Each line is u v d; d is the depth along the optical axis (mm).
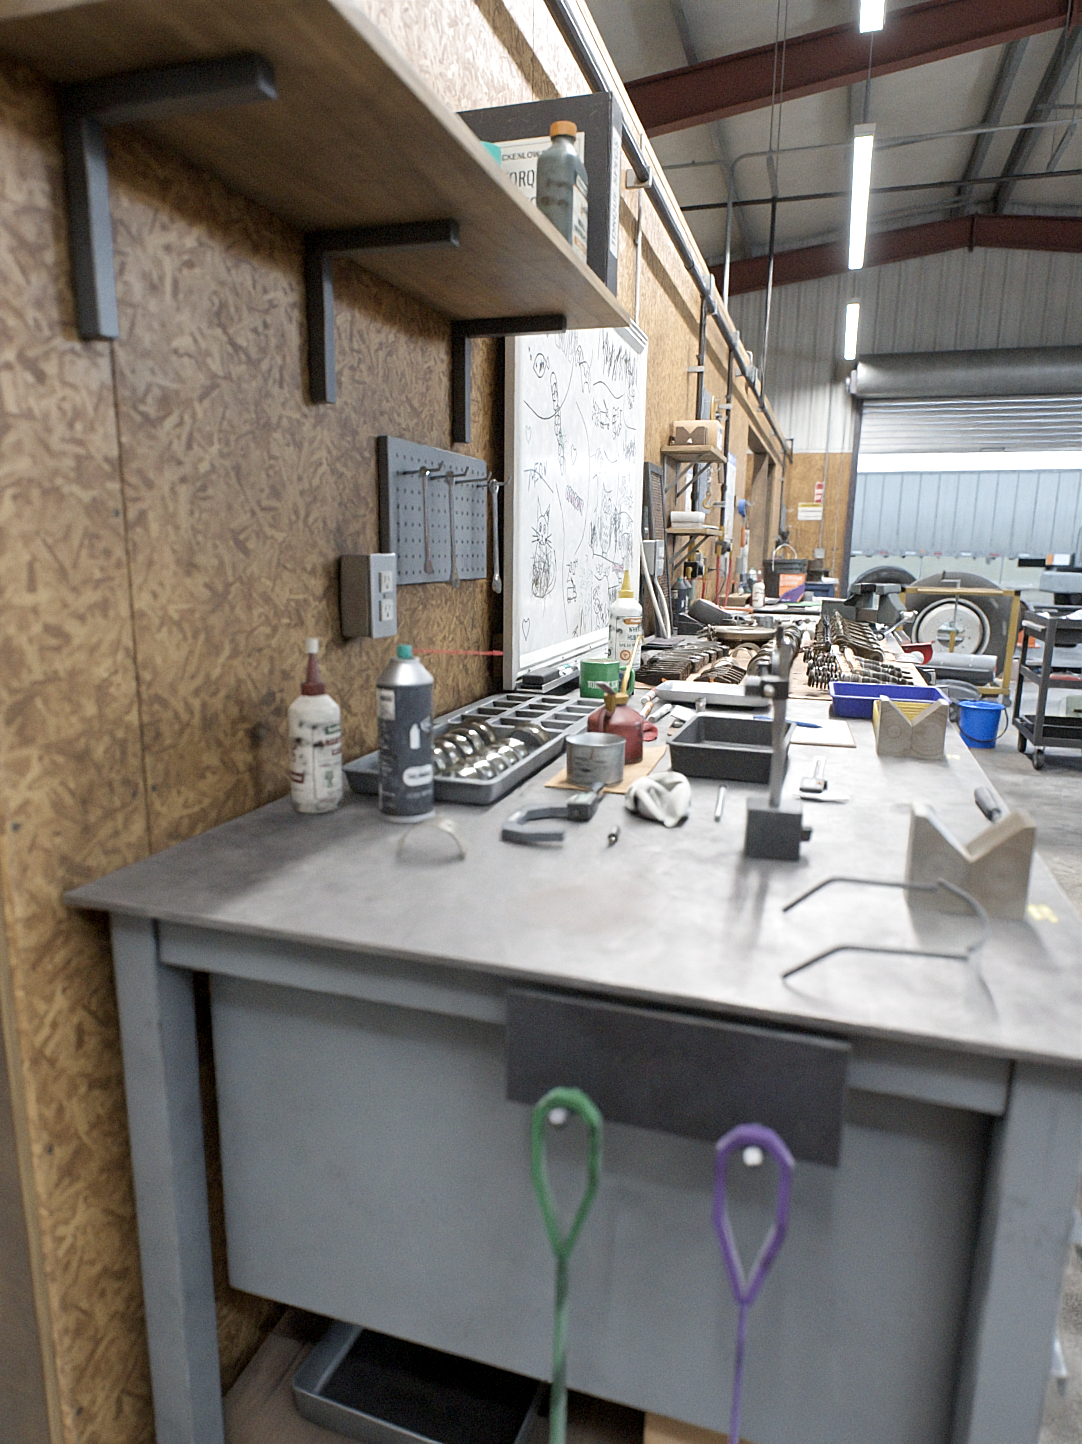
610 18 6228
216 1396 996
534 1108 819
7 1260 880
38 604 789
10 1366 910
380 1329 925
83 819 856
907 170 9221
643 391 2779
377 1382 1119
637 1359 837
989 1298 667
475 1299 881
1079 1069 617
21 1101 833
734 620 3215
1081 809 4429
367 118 817
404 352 1398
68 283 794
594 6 6081
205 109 752
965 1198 714
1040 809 4417
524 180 1467
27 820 796
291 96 779
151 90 740
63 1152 864
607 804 1156
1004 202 9812
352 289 1240
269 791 1138
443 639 1622
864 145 5037
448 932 766
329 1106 889
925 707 1666
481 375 1696
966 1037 613
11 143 731
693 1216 791
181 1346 939
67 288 793
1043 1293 654
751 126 7981
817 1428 794
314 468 1185
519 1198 842
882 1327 757
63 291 789
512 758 1283
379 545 1369
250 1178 939
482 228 1095
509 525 1767
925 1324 745
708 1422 827
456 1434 1055
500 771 1231
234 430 1024
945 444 10819
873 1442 780
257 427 1064
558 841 984
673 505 3748
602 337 2310
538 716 1631
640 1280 820
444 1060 838
